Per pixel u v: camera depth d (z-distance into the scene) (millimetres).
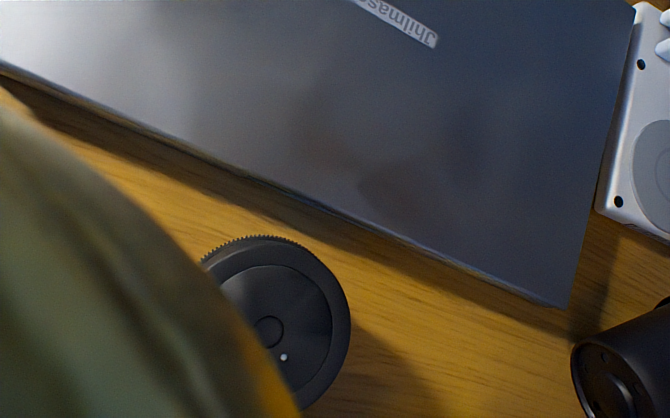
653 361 199
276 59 187
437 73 215
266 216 199
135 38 168
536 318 245
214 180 193
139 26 169
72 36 160
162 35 172
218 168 194
